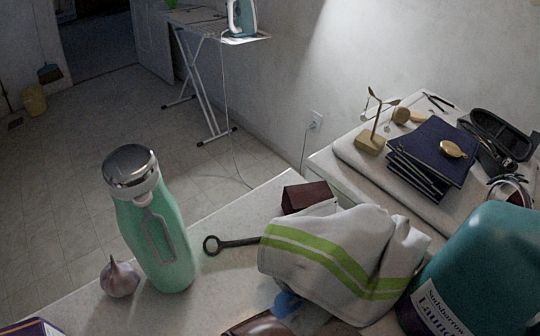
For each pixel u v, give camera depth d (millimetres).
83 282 1165
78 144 1941
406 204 490
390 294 321
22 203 1458
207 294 359
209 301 351
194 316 333
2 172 1636
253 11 1239
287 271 292
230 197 1668
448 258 248
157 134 2082
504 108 760
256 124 2059
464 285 223
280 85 1670
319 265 281
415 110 749
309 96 1522
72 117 2217
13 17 1766
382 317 342
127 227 249
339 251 297
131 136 2047
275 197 499
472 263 213
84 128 2099
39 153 1832
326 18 1204
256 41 1661
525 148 534
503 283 181
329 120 1482
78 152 1872
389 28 994
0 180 1574
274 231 314
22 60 2093
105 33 4212
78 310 311
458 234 243
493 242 196
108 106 2366
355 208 361
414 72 997
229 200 1650
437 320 262
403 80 1051
